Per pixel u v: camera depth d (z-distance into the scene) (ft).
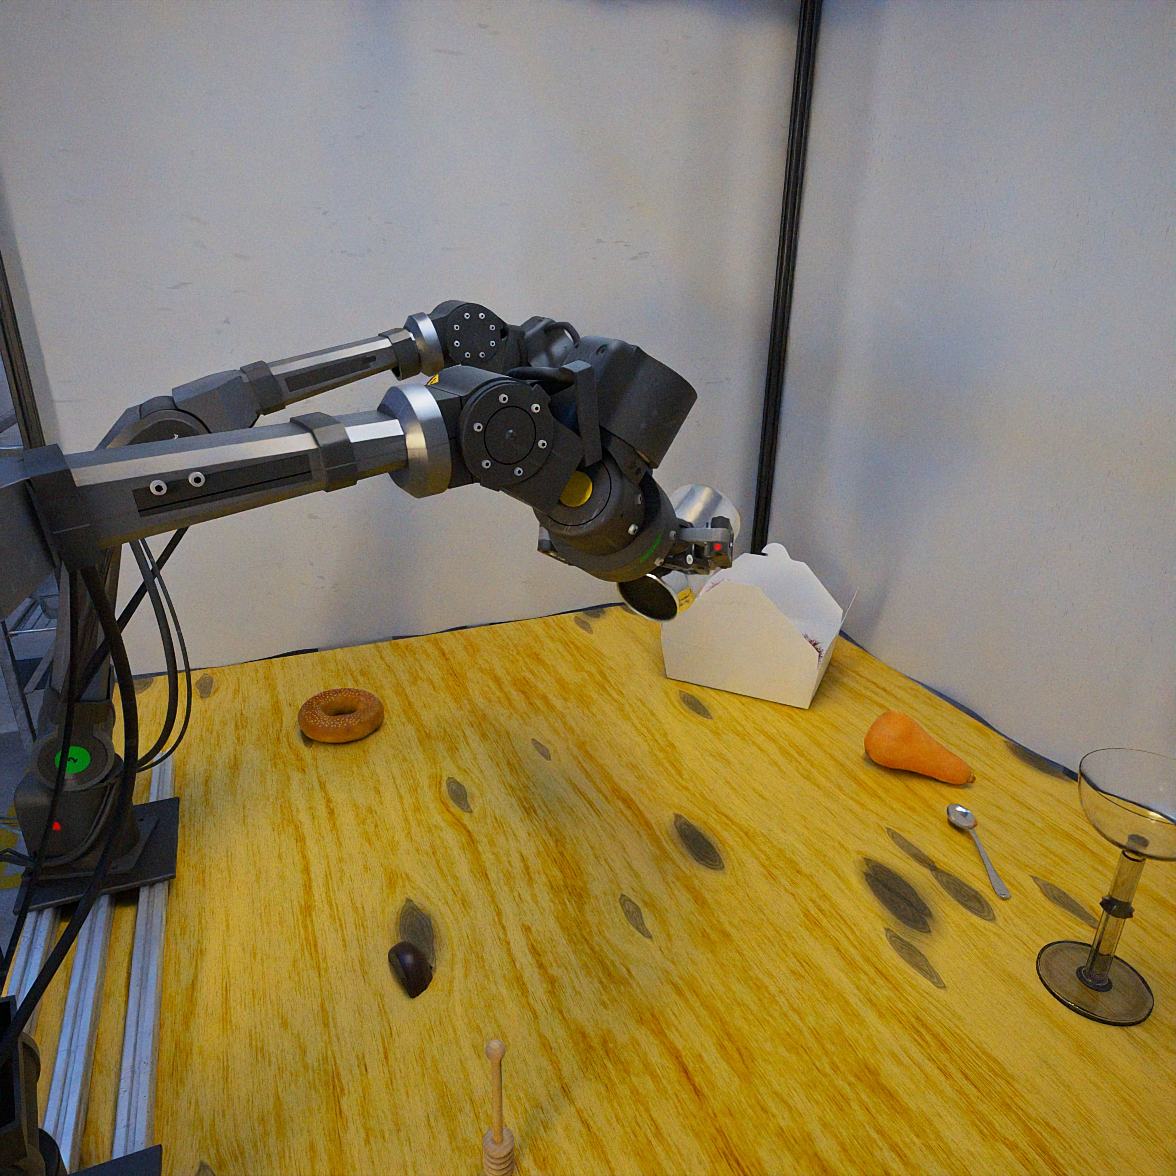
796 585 4.003
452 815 2.937
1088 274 2.887
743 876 2.667
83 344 3.329
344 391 3.753
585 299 4.033
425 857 2.732
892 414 3.843
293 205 3.420
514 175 3.691
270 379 2.304
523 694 3.741
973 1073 2.034
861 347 3.957
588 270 3.990
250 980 2.266
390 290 3.671
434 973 2.296
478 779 3.138
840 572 4.354
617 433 1.504
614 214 3.951
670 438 1.563
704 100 3.901
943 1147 1.865
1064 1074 2.035
